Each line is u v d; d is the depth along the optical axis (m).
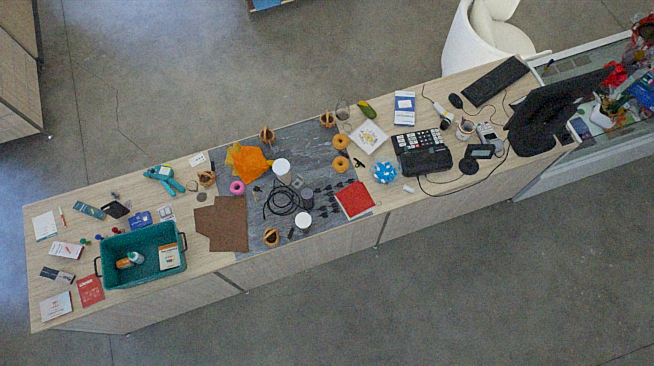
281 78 3.702
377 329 2.897
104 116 3.574
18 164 3.411
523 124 2.162
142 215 2.214
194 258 2.141
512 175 2.522
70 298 2.064
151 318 2.670
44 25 3.956
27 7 3.828
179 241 2.083
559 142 2.367
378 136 2.382
